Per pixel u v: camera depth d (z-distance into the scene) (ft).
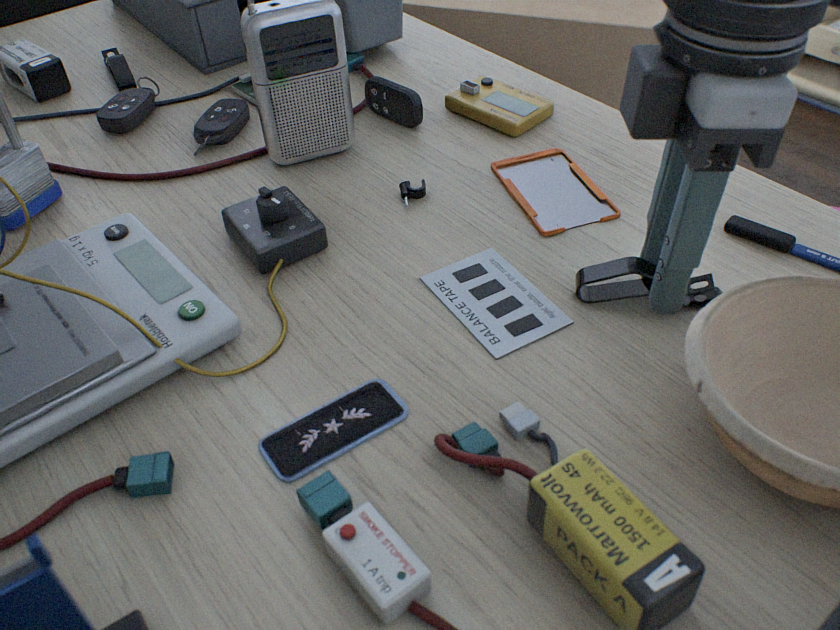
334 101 1.884
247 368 1.441
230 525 1.206
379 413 1.346
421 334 1.495
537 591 1.100
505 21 3.838
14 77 2.291
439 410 1.353
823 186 6.044
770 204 1.740
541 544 1.154
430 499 1.221
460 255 1.666
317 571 1.141
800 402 1.294
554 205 1.775
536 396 1.365
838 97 6.804
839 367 1.321
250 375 1.439
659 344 1.441
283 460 1.283
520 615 1.076
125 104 2.140
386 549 1.102
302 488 1.197
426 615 1.061
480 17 3.873
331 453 1.289
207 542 1.186
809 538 1.138
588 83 3.880
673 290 1.429
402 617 1.083
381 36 2.344
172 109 2.226
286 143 1.904
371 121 2.113
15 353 1.351
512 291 1.565
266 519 1.211
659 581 0.987
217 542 1.185
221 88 2.285
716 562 1.118
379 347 1.475
